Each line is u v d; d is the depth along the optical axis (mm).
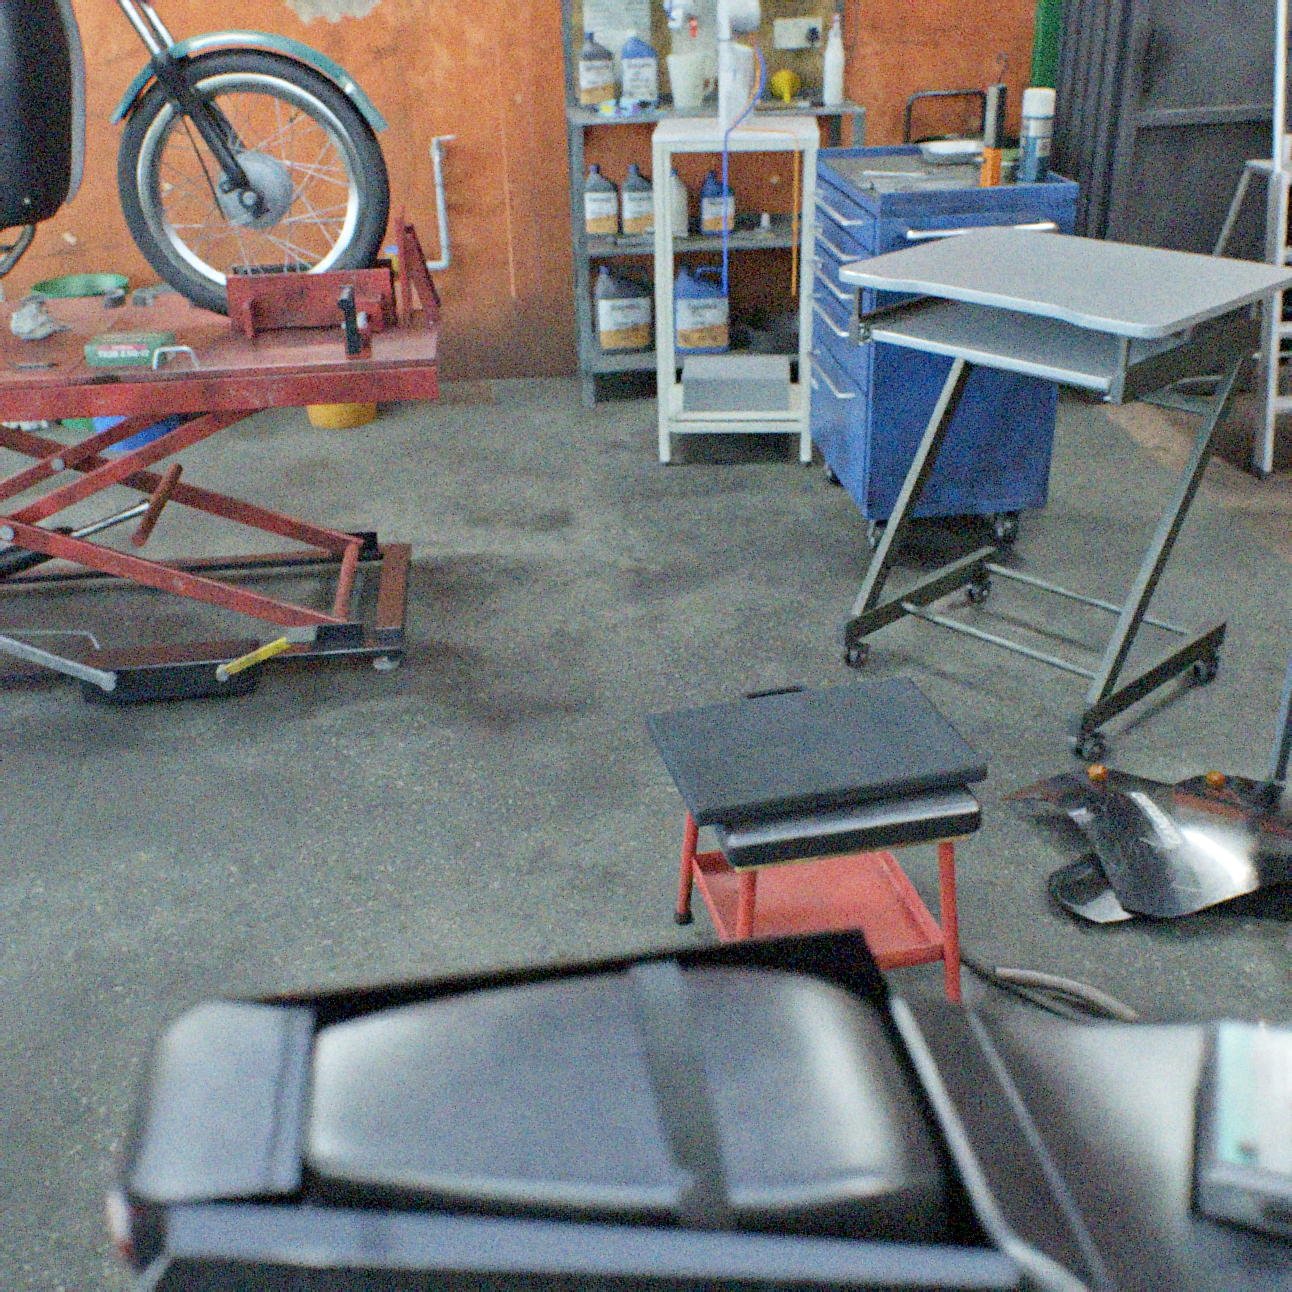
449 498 4161
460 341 5136
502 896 2473
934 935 2165
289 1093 746
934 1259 684
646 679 3154
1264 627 3296
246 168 2984
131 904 2481
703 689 3107
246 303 3034
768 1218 706
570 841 2613
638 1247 679
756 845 1940
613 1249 678
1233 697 3014
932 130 4986
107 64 4634
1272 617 3340
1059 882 2425
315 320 3113
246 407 2898
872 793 2000
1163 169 4485
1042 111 3244
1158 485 4103
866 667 3176
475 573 3684
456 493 4195
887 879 2312
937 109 4957
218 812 2729
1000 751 2849
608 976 884
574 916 2418
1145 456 4316
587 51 4630
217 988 2279
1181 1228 805
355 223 3065
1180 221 4567
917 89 4922
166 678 3071
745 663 3208
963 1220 766
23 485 3450
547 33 4727
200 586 3154
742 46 3944
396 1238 676
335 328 3111
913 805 1994
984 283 2687
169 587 3148
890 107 4939
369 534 3676
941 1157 796
